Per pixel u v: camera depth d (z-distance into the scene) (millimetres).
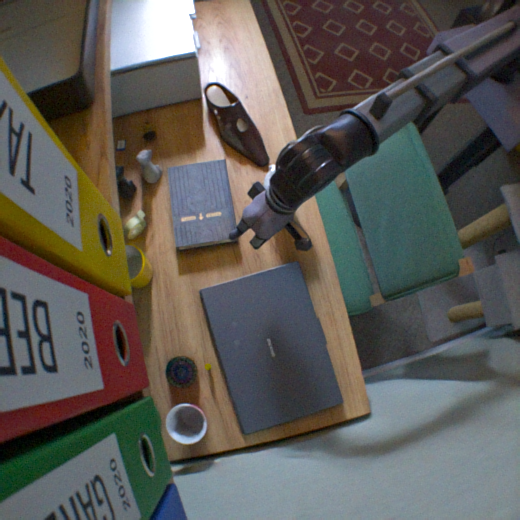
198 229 843
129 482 186
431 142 1847
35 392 121
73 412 150
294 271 848
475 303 1388
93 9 369
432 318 1591
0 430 90
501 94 756
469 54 574
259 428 762
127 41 797
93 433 164
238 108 869
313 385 791
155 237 874
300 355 805
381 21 2056
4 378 102
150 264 829
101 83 379
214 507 491
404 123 578
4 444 128
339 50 1953
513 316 1028
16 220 137
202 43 1025
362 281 1146
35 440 134
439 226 751
